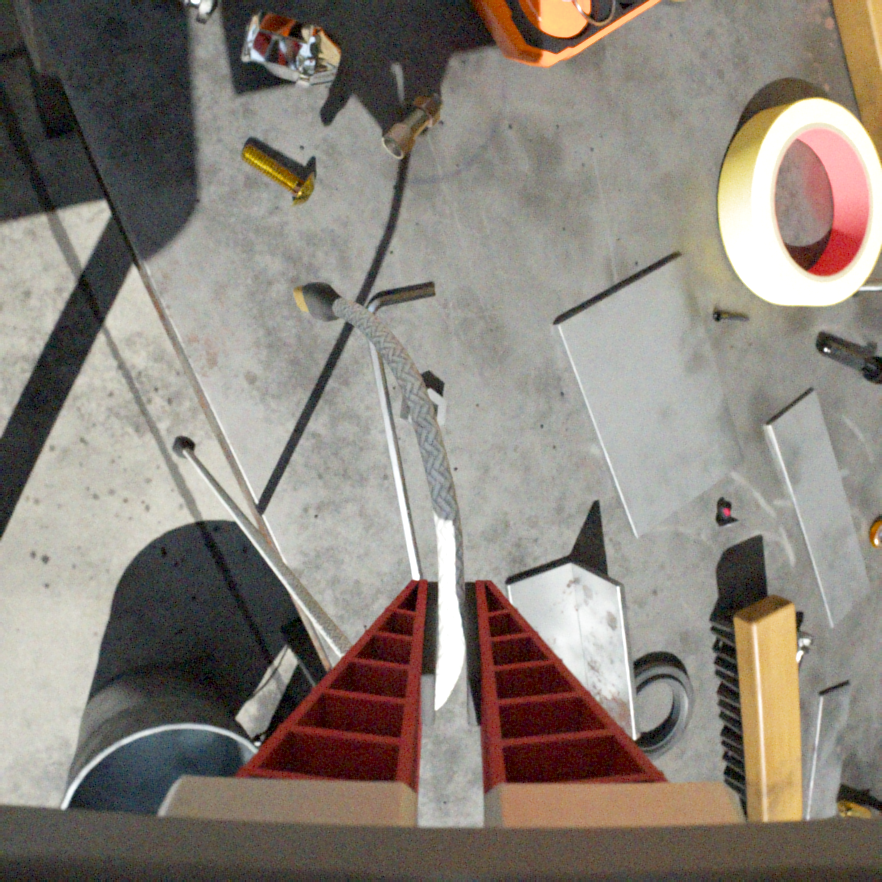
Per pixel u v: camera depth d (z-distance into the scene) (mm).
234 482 1109
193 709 943
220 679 1139
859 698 501
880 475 477
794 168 411
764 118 379
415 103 309
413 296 323
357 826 60
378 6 305
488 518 359
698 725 437
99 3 263
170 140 280
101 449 1028
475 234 337
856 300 446
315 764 94
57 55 260
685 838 58
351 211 312
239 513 330
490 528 360
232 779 79
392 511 338
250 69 288
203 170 287
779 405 429
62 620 1035
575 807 75
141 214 280
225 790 78
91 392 1013
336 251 312
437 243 330
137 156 276
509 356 352
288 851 58
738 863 56
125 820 60
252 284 300
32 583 1012
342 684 110
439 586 135
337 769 93
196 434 1078
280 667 1177
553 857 57
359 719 102
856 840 57
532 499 368
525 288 351
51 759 1049
